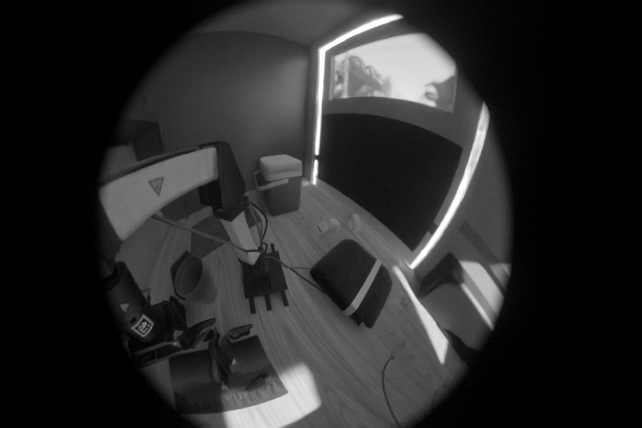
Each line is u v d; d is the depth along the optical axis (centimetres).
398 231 60.0
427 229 39.5
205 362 12.9
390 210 62.6
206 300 28.3
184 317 21.2
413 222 48.3
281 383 16.0
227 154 14.5
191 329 9.3
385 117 40.0
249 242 30.8
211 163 12.6
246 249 27.8
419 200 41.5
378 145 54.1
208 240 58.3
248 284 41.6
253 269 34.2
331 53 32.8
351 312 32.7
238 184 19.7
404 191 49.5
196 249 51.2
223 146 12.8
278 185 67.9
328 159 100.6
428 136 23.1
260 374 16.4
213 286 33.6
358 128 60.7
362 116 52.9
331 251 53.8
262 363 20.8
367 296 35.1
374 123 48.6
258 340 27.2
